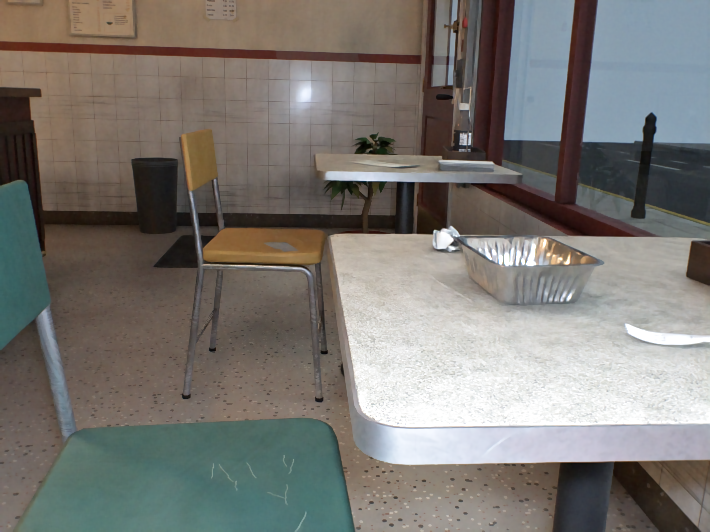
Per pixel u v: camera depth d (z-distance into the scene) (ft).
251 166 15.522
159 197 14.498
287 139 15.432
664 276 2.583
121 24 14.515
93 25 14.477
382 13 14.908
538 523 4.923
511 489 5.347
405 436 1.336
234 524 2.345
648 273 2.623
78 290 10.378
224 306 9.792
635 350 1.787
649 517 5.015
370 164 6.694
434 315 2.033
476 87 10.194
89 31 14.501
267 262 6.510
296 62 15.027
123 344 8.200
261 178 15.608
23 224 2.630
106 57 14.697
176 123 15.156
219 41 14.793
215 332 7.989
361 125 15.481
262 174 15.587
